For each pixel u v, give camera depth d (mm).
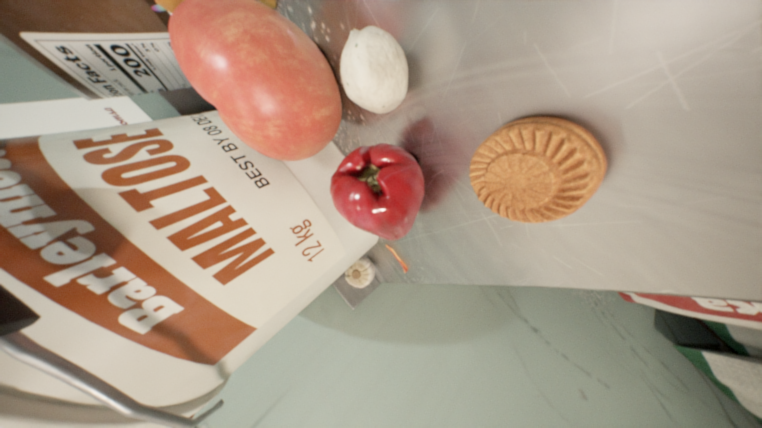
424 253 222
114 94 367
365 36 90
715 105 61
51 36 305
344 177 123
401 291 532
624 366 689
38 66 311
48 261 133
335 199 124
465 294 589
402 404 467
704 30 57
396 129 141
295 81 121
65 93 448
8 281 129
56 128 428
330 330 459
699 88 60
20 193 141
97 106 453
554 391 592
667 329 791
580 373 634
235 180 173
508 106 87
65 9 303
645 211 79
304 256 201
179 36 114
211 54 110
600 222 90
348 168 128
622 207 82
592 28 65
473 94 94
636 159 73
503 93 86
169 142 174
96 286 138
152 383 159
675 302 565
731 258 75
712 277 80
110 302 140
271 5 158
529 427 544
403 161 122
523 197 89
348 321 474
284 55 118
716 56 57
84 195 145
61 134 175
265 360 414
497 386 545
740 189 66
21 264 131
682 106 63
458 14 83
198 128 188
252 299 181
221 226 163
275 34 117
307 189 196
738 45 56
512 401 548
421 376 493
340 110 155
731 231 71
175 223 153
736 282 78
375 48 90
